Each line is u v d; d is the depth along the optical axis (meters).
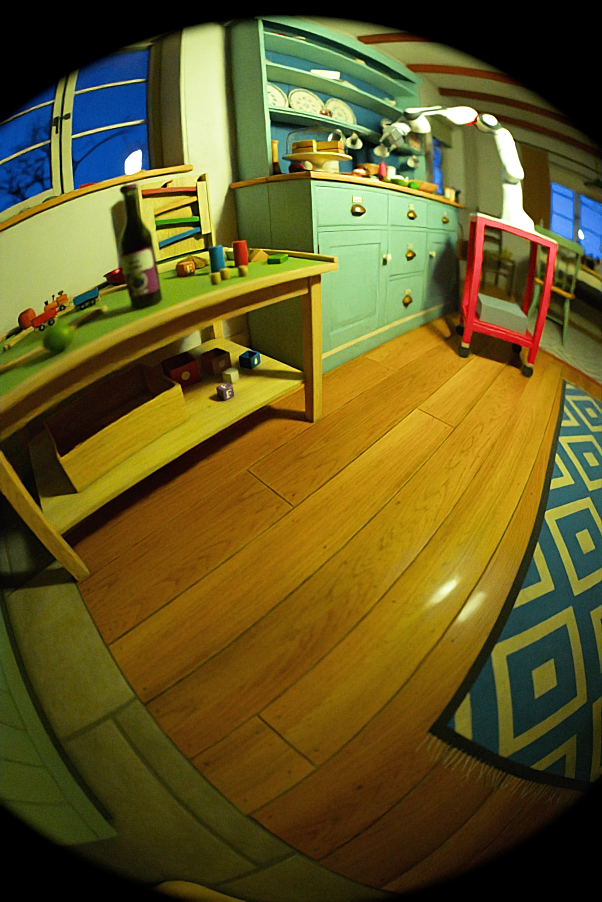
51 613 0.693
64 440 0.935
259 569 0.811
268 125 0.783
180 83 0.533
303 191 0.895
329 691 0.583
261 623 0.708
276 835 0.322
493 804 0.278
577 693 0.413
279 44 0.442
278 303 1.339
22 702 0.369
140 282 0.577
